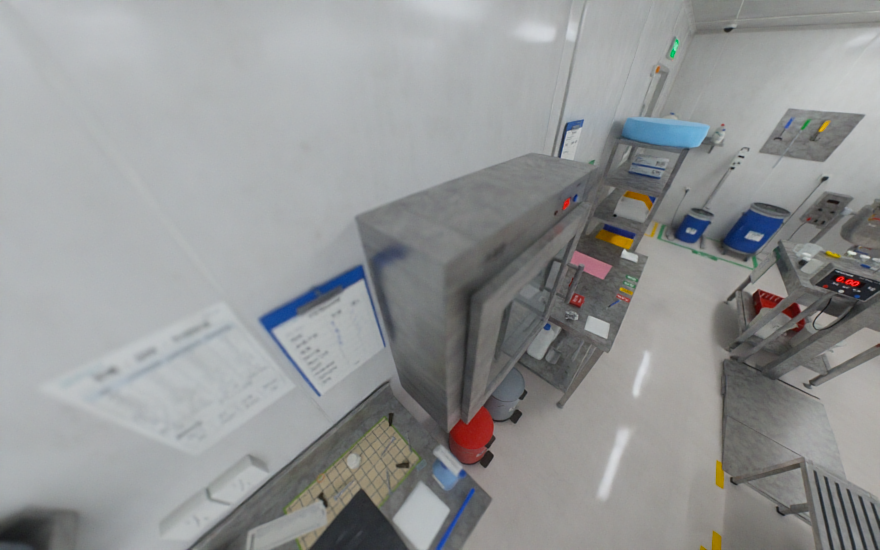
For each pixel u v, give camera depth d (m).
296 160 0.374
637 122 1.545
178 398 0.383
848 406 1.596
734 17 2.124
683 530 1.165
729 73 2.696
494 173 0.712
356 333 0.627
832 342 1.452
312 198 0.419
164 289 0.317
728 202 3.235
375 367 0.781
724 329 2.185
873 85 2.098
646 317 2.328
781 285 2.668
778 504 1.215
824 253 1.812
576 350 1.793
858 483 1.261
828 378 1.611
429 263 0.387
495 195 0.574
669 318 2.310
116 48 0.212
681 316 2.326
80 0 0.188
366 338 0.665
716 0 1.763
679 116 3.098
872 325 1.386
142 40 0.221
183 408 0.395
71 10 0.187
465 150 0.655
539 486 1.343
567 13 0.718
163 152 0.265
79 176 0.228
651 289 2.646
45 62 0.188
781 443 1.410
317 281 0.496
